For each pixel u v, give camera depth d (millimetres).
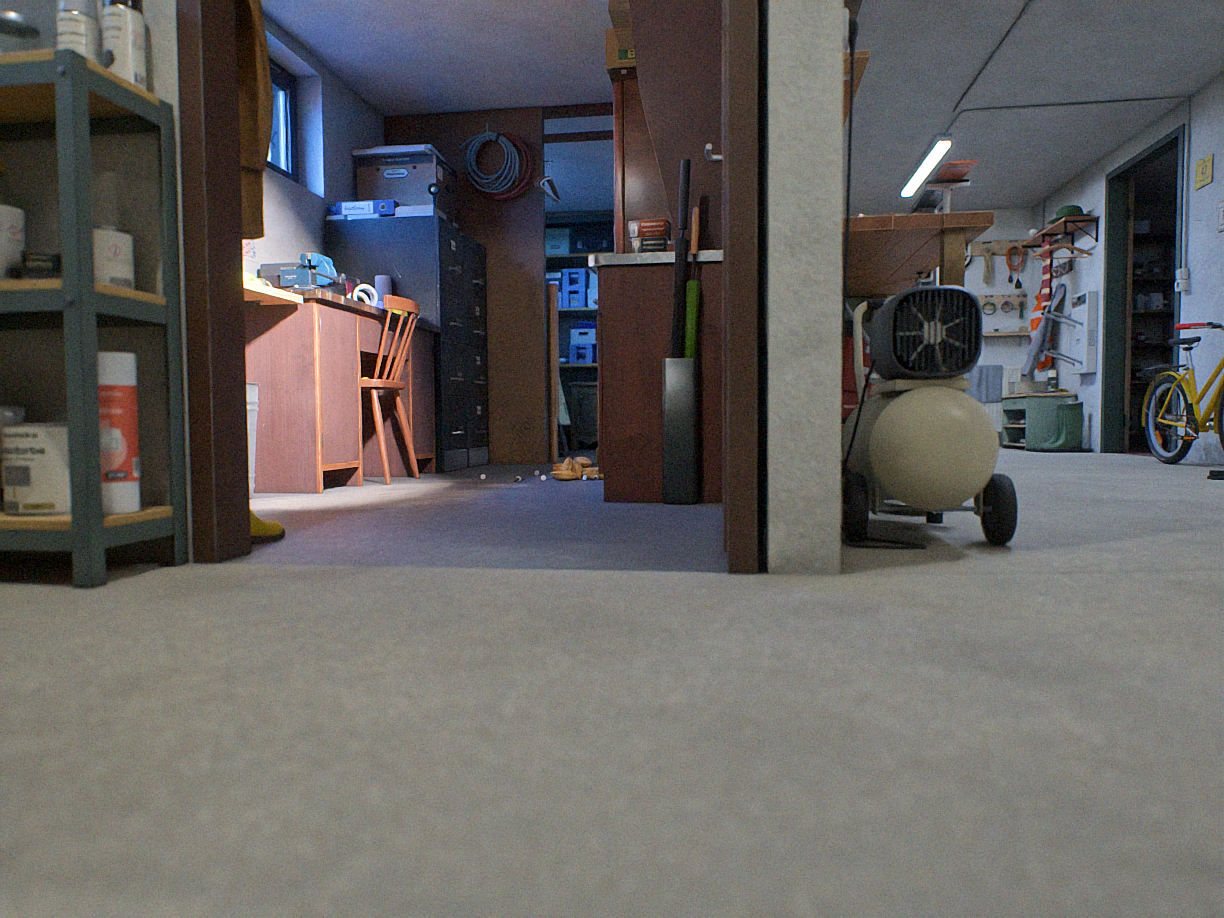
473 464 4811
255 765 641
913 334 1709
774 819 548
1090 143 5740
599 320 2678
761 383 1798
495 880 478
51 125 1566
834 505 1400
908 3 3785
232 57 1615
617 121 3612
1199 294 4808
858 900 455
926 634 1015
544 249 5060
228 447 1601
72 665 911
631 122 3606
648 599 1225
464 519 2248
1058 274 6841
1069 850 506
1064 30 4061
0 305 1342
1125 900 453
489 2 3748
